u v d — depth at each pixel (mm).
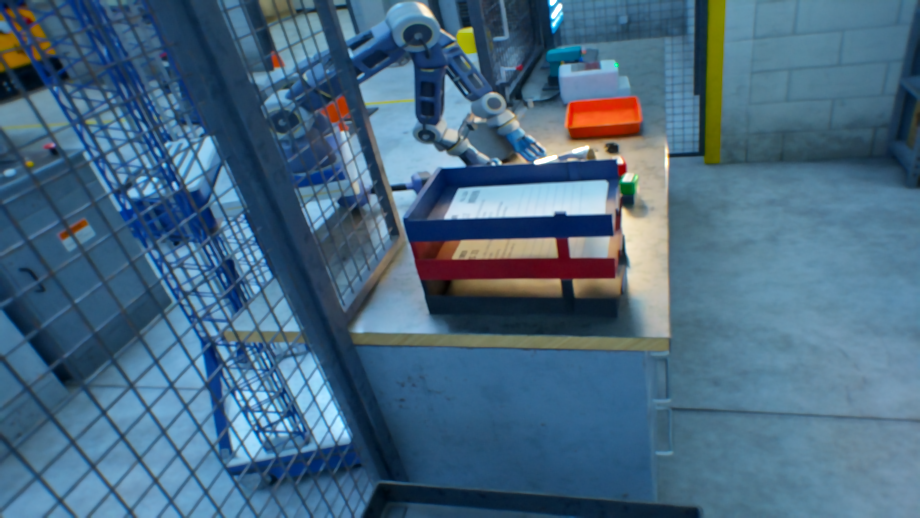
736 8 3443
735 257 3032
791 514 1839
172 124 3607
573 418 1389
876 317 2531
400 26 1464
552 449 1465
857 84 3565
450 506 1208
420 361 1370
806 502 1866
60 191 2750
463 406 1432
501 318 1327
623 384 1301
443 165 2132
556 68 2721
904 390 2188
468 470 1572
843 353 2378
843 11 3368
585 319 1287
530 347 1286
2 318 2502
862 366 2309
